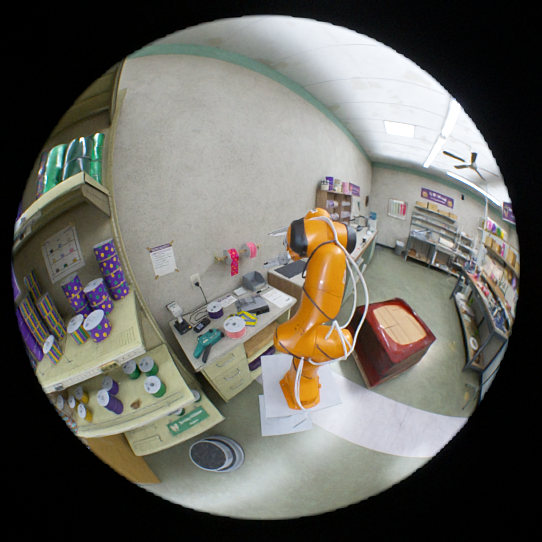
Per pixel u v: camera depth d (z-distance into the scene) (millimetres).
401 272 3215
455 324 1292
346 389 1157
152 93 318
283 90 890
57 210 151
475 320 891
